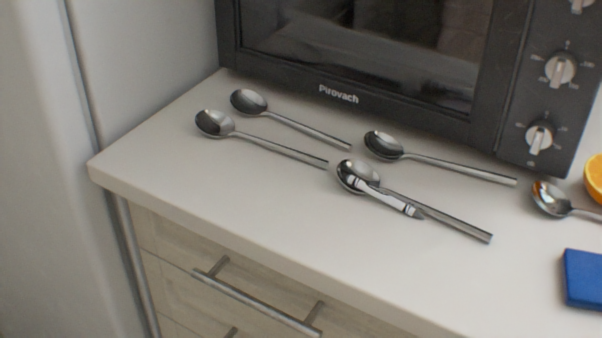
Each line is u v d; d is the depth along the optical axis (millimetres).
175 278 770
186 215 590
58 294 895
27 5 525
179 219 602
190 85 796
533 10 523
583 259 516
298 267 536
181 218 599
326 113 730
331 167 643
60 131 618
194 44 772
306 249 544
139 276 842
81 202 684
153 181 620
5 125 665
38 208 745
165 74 741
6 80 604
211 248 679
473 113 615
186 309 815
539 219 579
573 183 626
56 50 574
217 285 632
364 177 625
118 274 792
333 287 525
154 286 819
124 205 756
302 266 532
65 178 655
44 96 585
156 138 683
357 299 516
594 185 580
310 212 585
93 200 700
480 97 599
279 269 555
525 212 588
